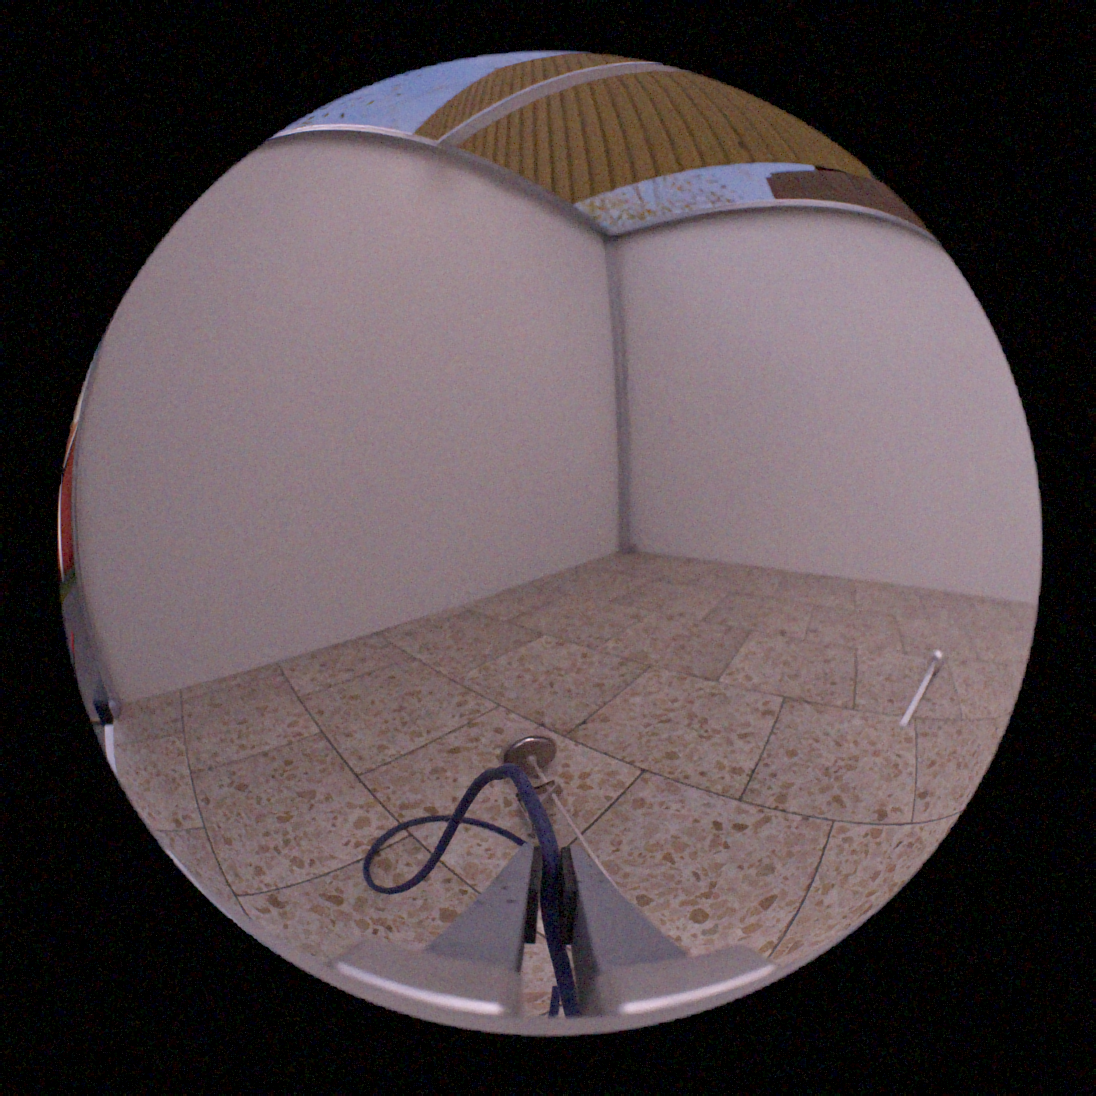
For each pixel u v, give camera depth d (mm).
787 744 260
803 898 111
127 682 228
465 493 632
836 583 643
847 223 445
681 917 129
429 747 294
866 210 371
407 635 523
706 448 832
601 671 421
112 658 211
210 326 287
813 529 704
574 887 52
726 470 811
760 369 713
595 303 839
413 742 299
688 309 782
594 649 476
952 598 460
